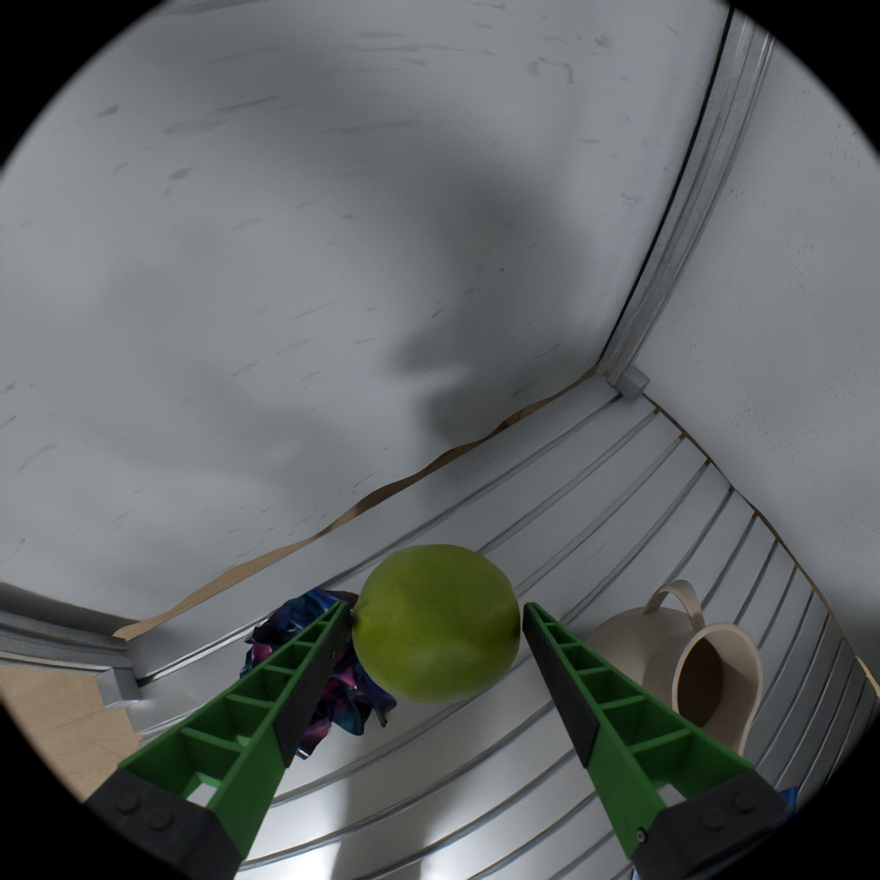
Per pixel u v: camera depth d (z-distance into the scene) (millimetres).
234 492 236
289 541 345
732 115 170
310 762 223
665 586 207
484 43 102
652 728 54
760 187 214
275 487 260
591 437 454
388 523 375
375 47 85
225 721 55
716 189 241
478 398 365
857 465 231
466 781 223
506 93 129
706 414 425
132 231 87
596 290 340
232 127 86
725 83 151
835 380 231
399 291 203
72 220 65
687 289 363
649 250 361
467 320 267
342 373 232
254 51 66
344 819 191
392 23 78
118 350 114
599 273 318
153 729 213
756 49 103
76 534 158
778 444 327
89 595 192
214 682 255
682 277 361
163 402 148
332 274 170
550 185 195
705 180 239
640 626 219
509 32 98
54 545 144
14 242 51
